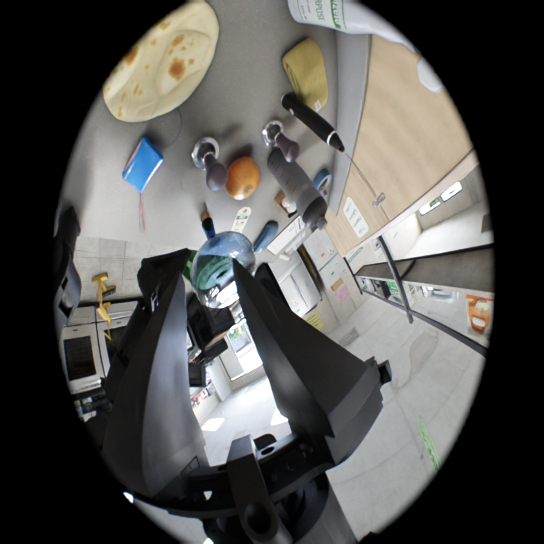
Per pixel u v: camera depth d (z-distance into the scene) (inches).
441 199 51.81
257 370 202.05
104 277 23.62
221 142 8.25
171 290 2.02
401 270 24.51
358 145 12.43
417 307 55.73
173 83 2.58
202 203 11.52
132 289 44.25
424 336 37.37
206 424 135.75
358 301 148.43
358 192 19.46
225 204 13.84
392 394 36.29
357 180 17.69
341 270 129.32
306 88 6.56
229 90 5.32
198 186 9.84
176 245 12.56
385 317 87.12
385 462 14.89
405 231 119.10
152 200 7.14
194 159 7.48
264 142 10.67
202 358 131.65
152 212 7.78
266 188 16.25
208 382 200.83
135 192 5.43
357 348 92.27
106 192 3.09
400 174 8.34
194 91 4.04
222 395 202.18
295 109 7.26
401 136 5.52
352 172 17.53
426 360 28.14
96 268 18.88
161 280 4.08
